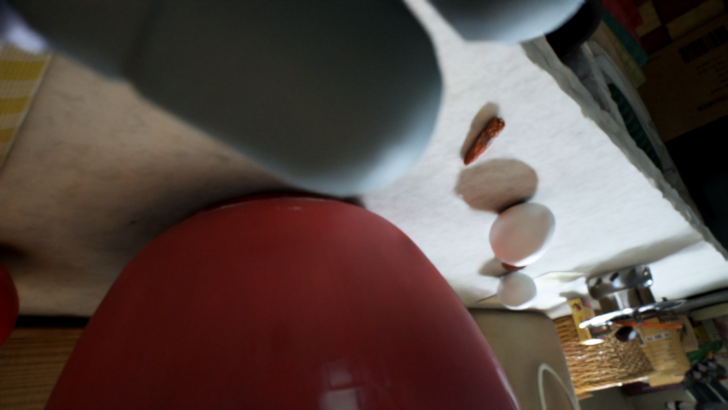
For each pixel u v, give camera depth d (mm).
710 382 766
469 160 277
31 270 320
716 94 1385
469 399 204
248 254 219
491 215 381
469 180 314
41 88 174
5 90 159
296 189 282
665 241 573
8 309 268
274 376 178
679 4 1344
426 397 190
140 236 302
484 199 349
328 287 210
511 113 248
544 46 249
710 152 1788
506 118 251
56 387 215
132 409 176
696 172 1806
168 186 253
